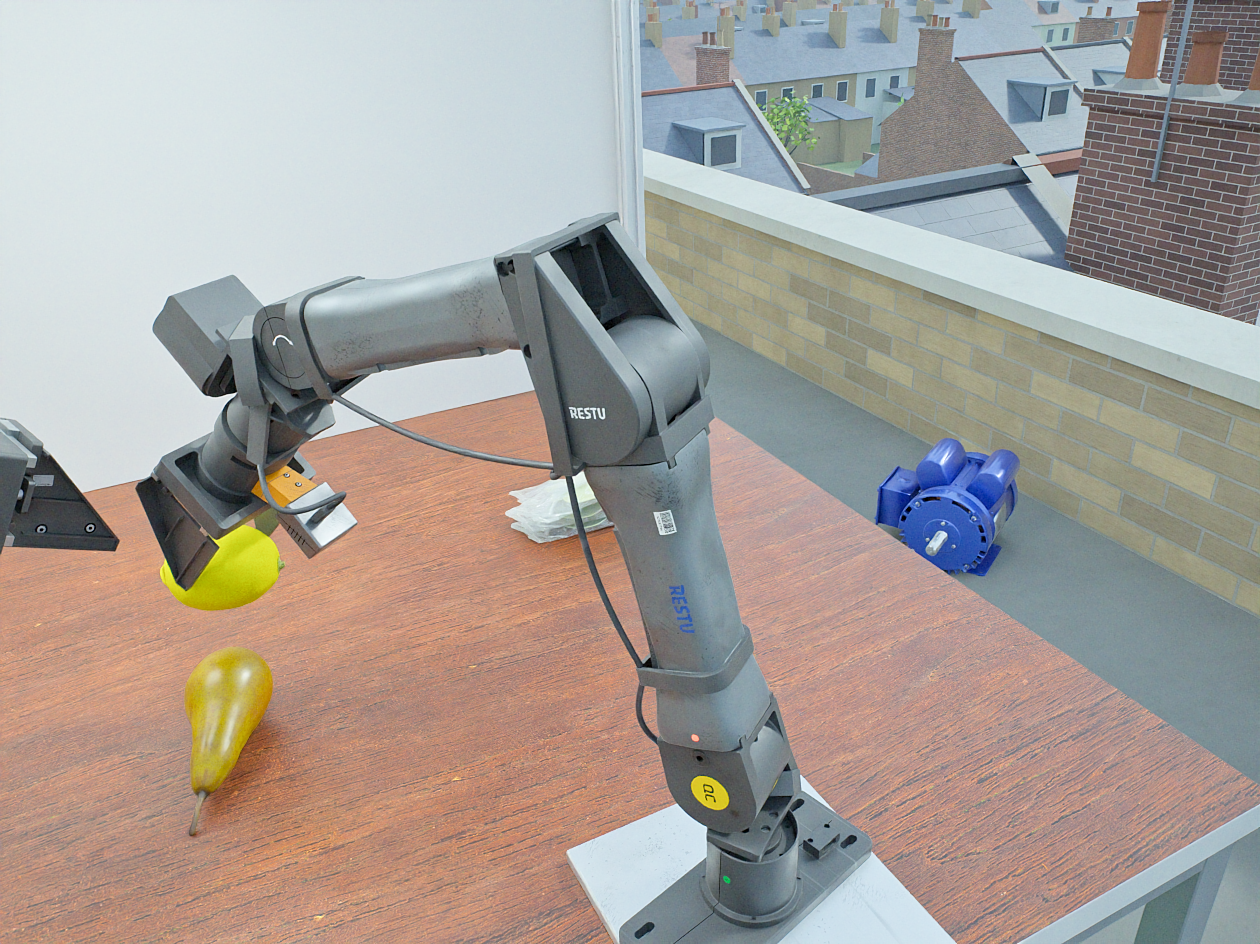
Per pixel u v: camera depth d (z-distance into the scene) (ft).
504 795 2.612
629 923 2.172
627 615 3.295
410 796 2.622
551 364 1.705
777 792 2.157
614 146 4.686
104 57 3.640
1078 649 7.424
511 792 2.621
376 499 4.068
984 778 2.600
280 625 3.321
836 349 11.506
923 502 8.173
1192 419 7.748
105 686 3.074
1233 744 6.507
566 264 1.857
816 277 11.505
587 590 3.432
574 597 3.398
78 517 2.347
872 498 9.538
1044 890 2.290
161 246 3.977
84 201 3.793
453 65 4.208
